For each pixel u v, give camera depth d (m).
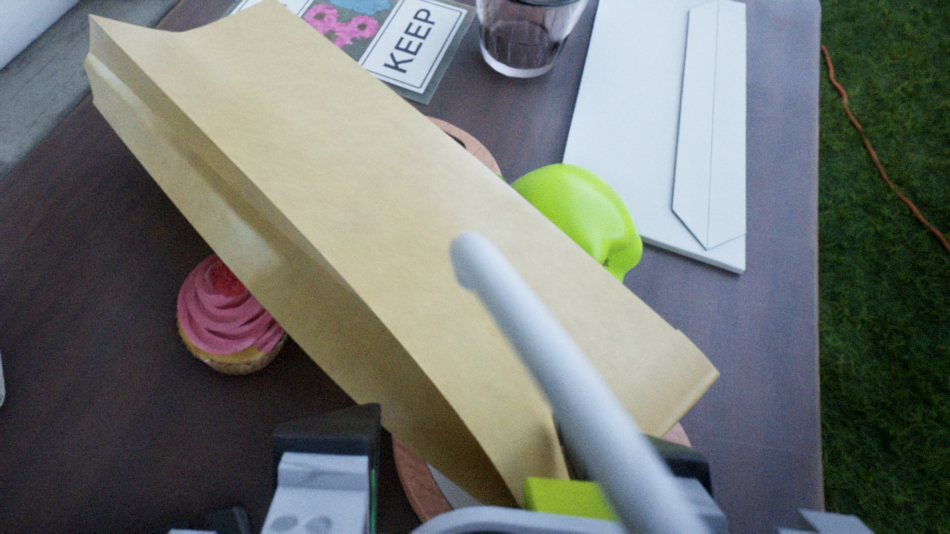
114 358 0.376
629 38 0.516
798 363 0.350
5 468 0.342
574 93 0.489
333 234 0.269
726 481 0.317
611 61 0.500
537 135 0.465
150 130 0.369
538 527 0.133
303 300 0.274
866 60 1.411
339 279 0.266
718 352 0.356
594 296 0.299
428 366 0.216
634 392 0.260
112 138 0.492
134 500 0.327
